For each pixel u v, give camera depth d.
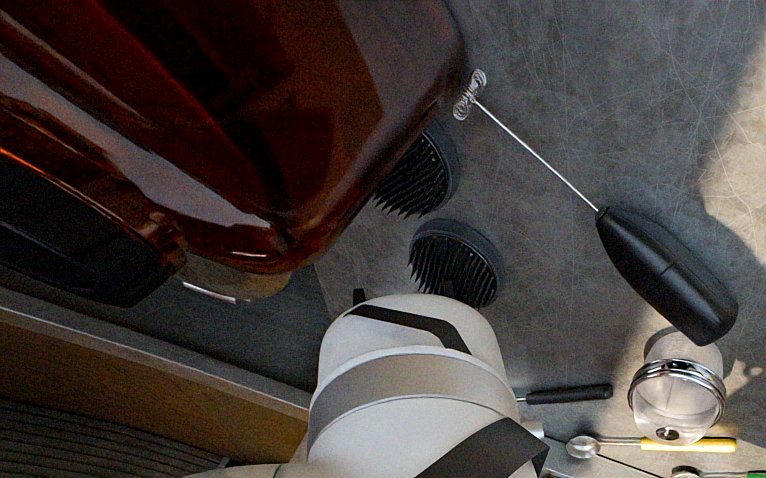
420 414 0.147
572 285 0.386
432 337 0.186
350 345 0.183
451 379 0.160
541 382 0.512
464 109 0.263
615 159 0.289
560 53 0.246
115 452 4.181
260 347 0.800
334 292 0.471
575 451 0.593
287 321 0.830
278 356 0.802
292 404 0.739
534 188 0.320
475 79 0.266
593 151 0.288
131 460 4.179
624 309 0.393
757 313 0.362
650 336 0.411
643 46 0.235
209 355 0.774
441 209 0.353
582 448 0.595
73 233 0.150
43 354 3.203
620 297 0.383
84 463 4.122
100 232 0.153
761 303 0.353
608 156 0.288
